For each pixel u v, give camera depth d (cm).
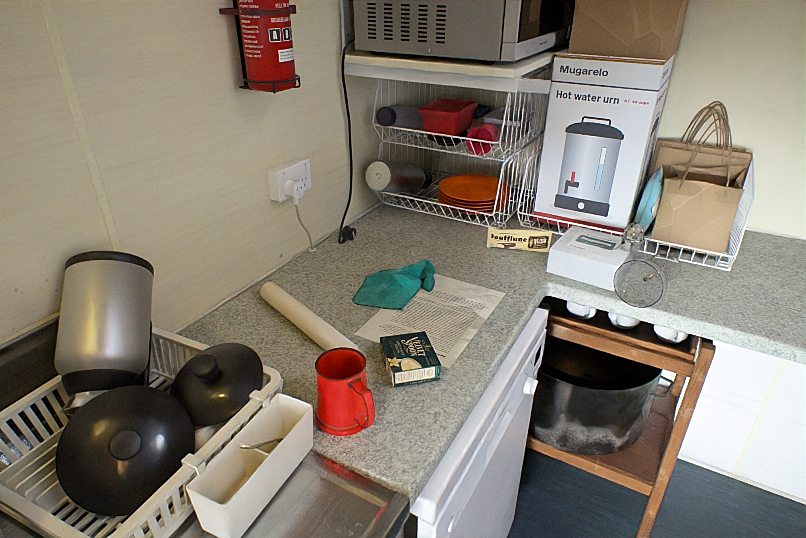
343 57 128.1
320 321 102.5
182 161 98.3
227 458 71.0
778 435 170.8
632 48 122.0
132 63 85.4
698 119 144.7
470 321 109.9
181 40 92.1
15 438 75.4
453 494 86.3
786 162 139.0
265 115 113.9
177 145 96.5
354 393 80.1
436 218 155.7
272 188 119.7
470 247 139.4
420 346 96.5
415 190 162.4
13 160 73.9
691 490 179.7
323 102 129.9
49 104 76.2
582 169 137.4
